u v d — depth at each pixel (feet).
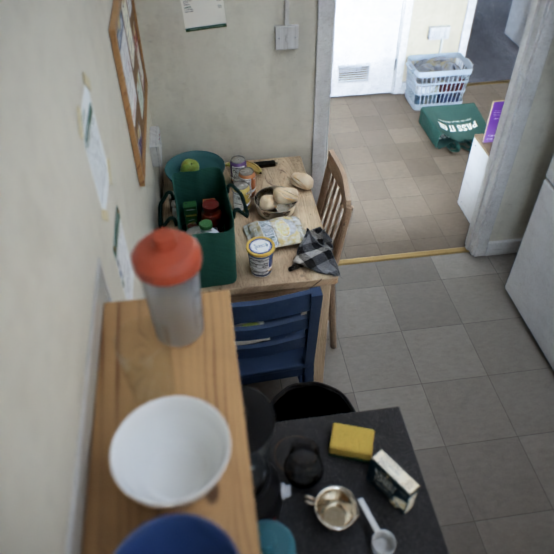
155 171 7.568
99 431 2.754
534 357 8.806
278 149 8.391
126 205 4.660
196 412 2.630
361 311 9.497
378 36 13.666
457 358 8.806
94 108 3.700
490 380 8.517
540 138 8.899
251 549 2.366
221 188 6.977
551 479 7.434
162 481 2.555
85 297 2.918
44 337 2.188
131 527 2.433
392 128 13.517
